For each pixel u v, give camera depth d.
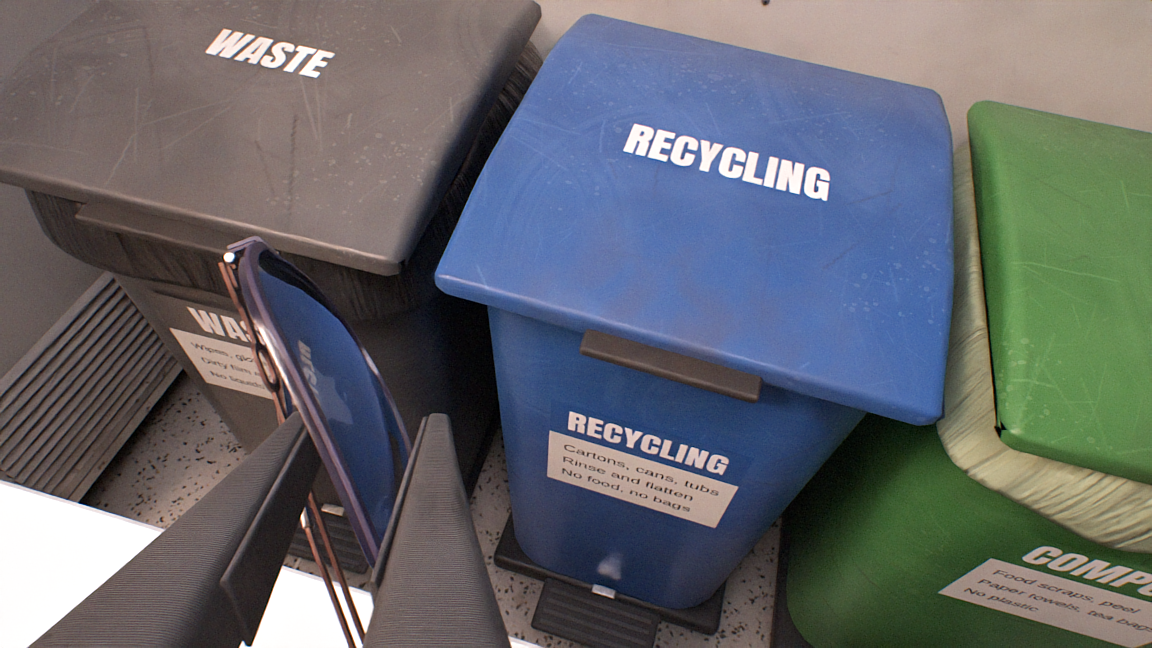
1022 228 0.524
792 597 0.927
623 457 0.638
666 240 0.500
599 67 0.606
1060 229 0.526
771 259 0.495
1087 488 0.473
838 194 0.533
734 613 0.971
